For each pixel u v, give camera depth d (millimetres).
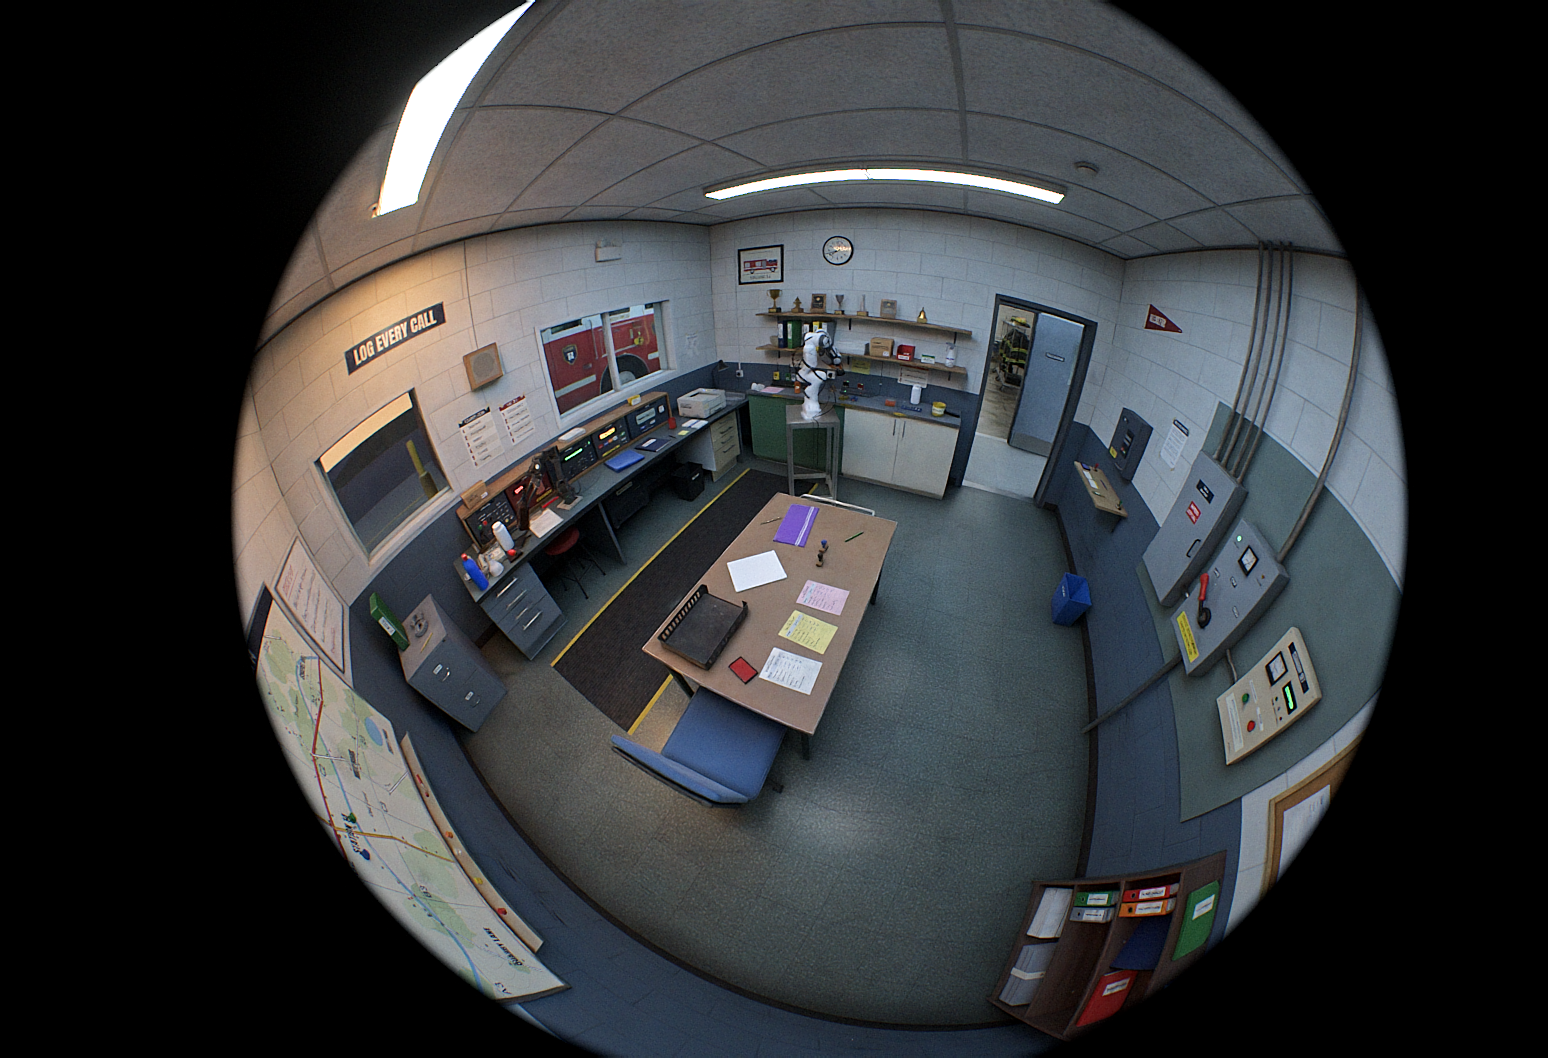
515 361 1657
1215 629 654
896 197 1954
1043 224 1706
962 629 2200
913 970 462
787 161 1307
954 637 2150
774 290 3026
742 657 1257
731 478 3760
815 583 1602
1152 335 1450
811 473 3862
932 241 2348
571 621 2100
